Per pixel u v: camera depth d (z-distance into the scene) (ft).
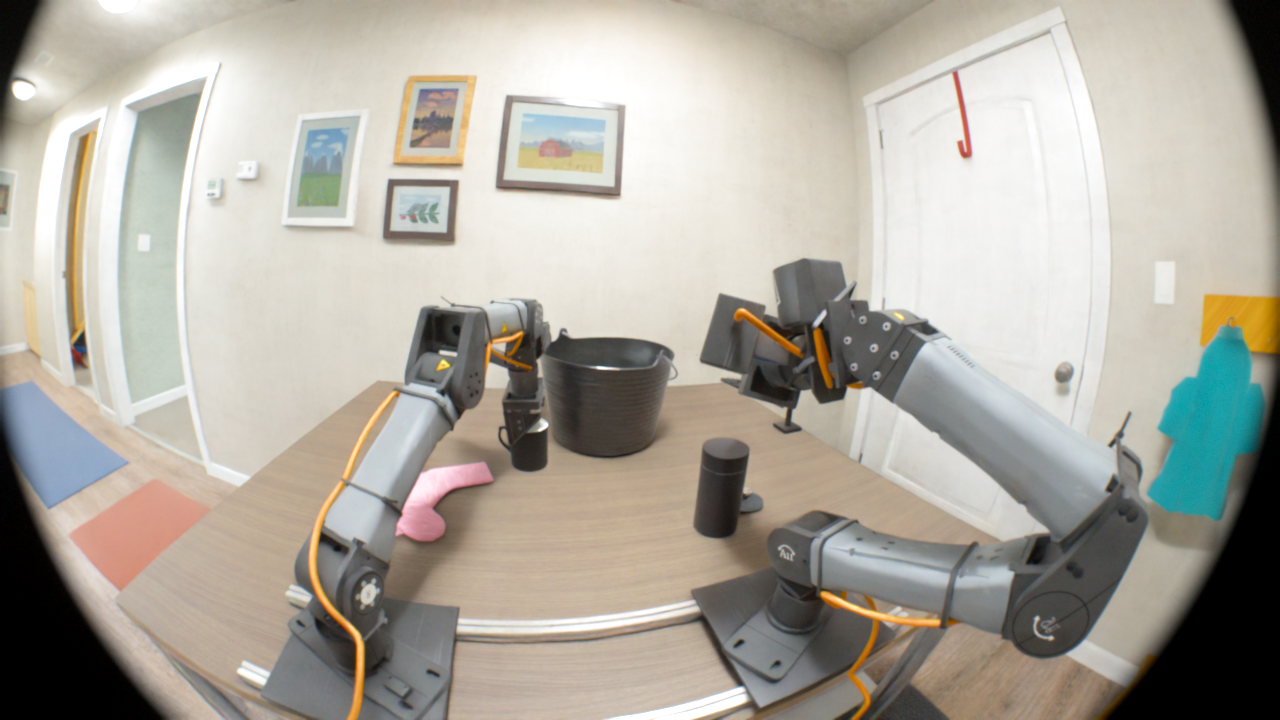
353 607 0.512
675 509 1.828
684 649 0.869
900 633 0.720
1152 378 0.921
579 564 1.342
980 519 2.458
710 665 0.784
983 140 2.992
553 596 1.121
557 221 4.224
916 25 3.643
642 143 4.445
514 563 1.290
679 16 4.556
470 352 1.297
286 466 1.466
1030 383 2.323
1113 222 1.474
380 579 0.647
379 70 3.655
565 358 3.158
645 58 4.447
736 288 4.743
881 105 4.615
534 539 1.485
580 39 4.249
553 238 4.216
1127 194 1.288
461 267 3.976
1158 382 0.845
